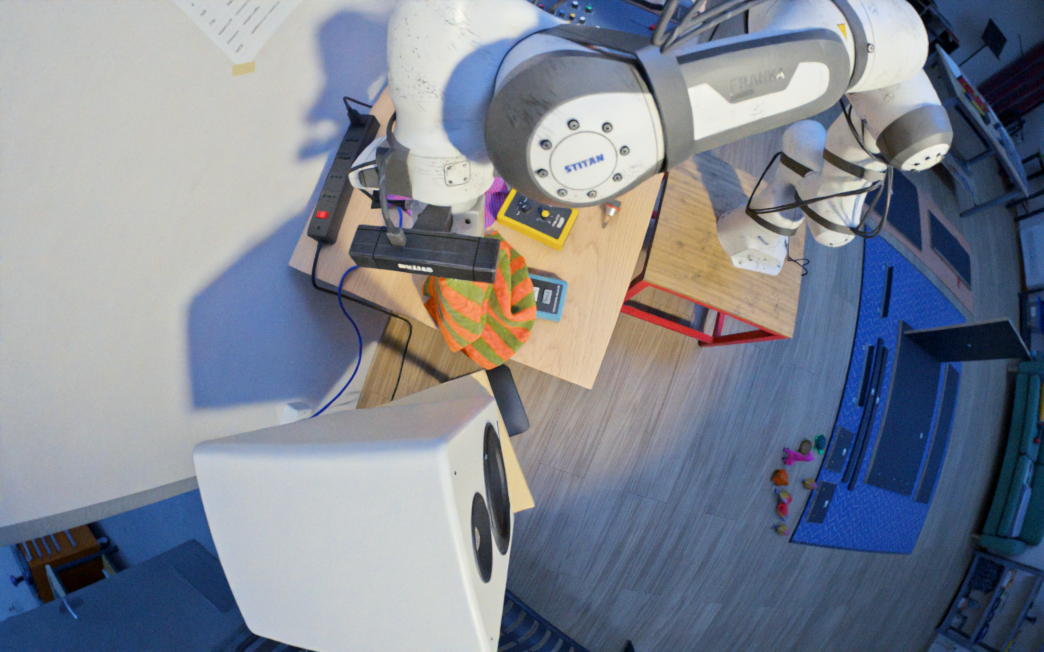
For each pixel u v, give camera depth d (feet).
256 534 0.695
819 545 4.118
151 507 4.173
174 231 1.182
